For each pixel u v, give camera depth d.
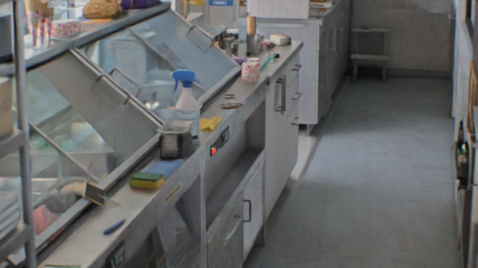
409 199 5.785
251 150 4.884
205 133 3.634
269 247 5.002
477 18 4.321
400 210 5.583
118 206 2.779
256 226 4.759
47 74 3.540
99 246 2.459
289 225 5.337
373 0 9.568
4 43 3.049
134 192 2.911
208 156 3.622
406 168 6.447
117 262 2.543
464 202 4.818
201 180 3.526
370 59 9.339
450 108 8.278
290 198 5.810
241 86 4.526
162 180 2.983
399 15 9.550
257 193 4.738
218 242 3.853
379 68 9.717
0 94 1.988
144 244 3.182
